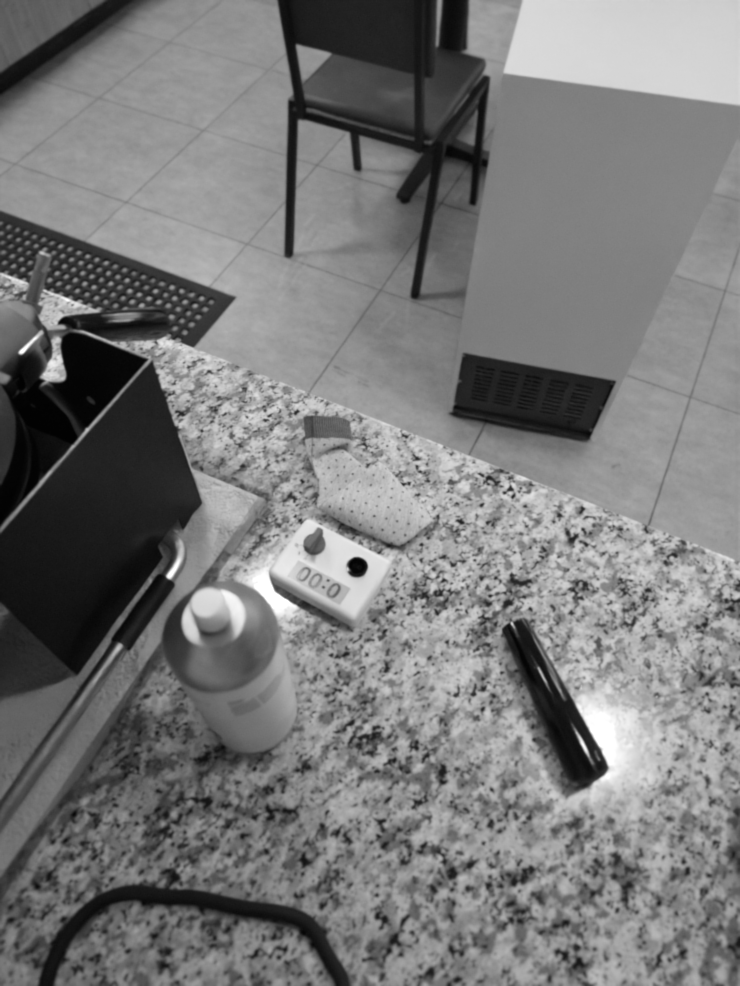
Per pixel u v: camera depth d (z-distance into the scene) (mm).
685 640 572
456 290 2101
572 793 510
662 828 498
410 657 562
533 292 1453
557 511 634
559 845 492
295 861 485
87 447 447
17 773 507
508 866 485
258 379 713
